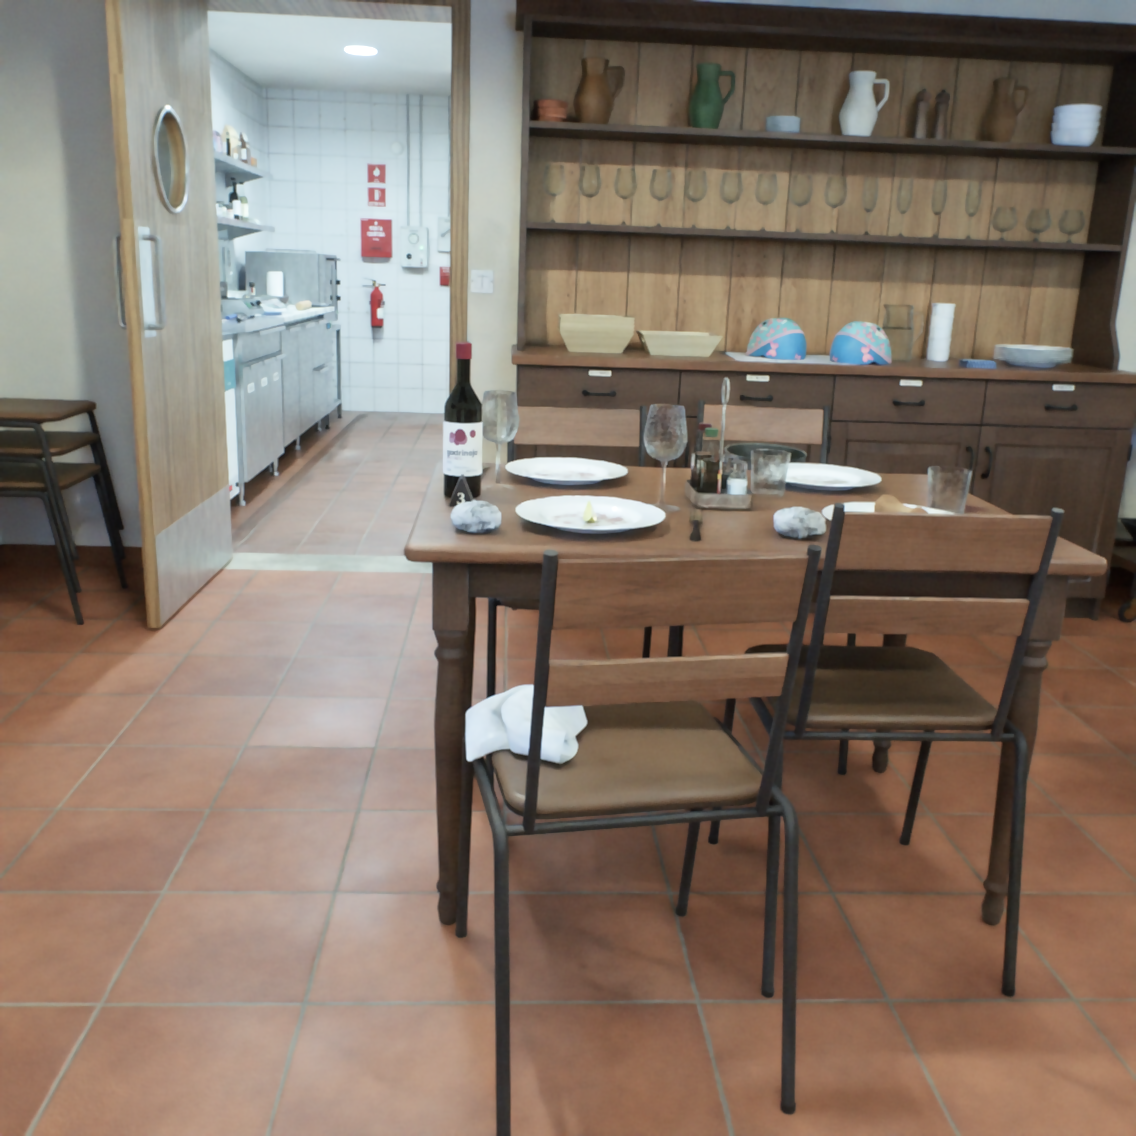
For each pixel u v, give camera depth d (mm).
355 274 8821
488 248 4012
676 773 1584
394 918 2016
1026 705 1938
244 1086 1591
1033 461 3819
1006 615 1727
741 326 4110
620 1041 1713
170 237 3531
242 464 5317
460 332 4074
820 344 4144
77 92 3801
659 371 3664
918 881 2207
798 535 1875
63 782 2490
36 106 3805
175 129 3581
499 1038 1473
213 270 4024
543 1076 1633
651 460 3749
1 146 3832
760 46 3829
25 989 1784
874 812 2489
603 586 1321
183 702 2966
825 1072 1662
